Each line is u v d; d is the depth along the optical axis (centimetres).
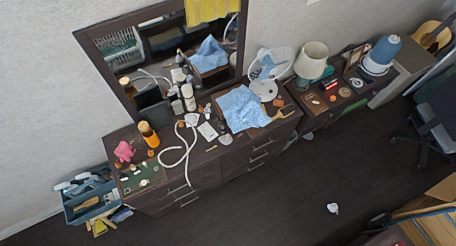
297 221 205.2
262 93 162.5
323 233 200.6
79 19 92.8
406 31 258.8
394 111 252.1
